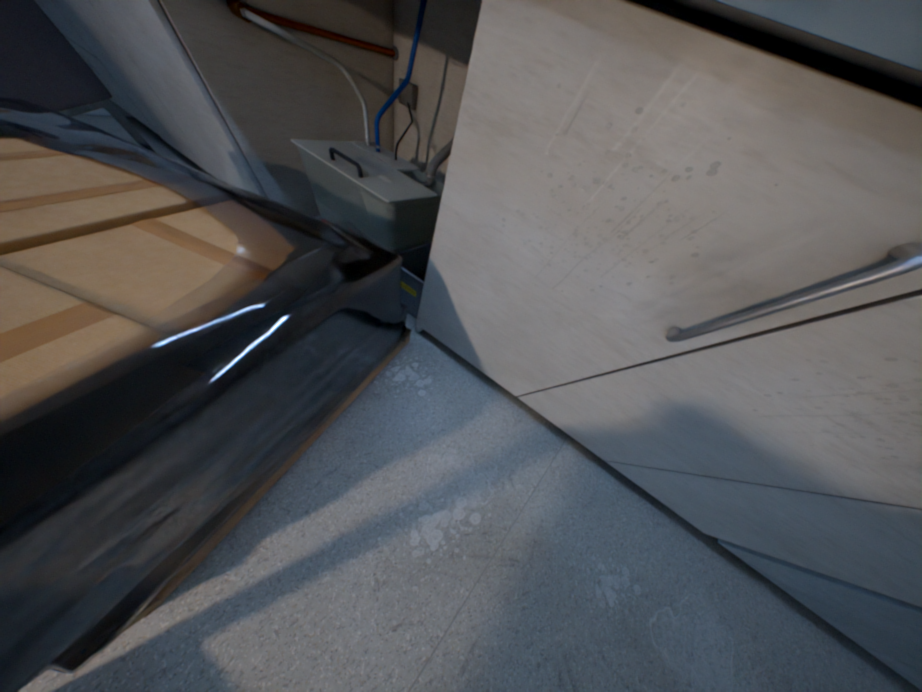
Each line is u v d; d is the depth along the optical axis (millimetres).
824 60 145
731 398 321
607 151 220
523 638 509
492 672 471
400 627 474
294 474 571
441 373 838
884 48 116
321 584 480
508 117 247
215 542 463
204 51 531
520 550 598
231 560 468
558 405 625
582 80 199
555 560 605
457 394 806
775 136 164
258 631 428
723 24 155
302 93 686
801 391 265
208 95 589
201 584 442
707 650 578
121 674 373
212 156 840
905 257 153
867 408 241
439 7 609
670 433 443
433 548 557
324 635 444
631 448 562
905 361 203
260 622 435
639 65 177
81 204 326
